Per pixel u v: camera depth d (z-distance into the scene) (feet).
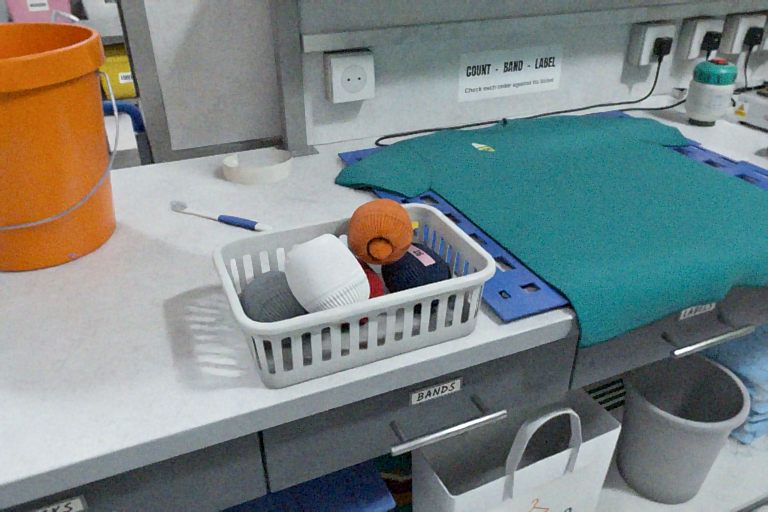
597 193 3.215
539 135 3.992
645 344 2.834
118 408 1.950
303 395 2.005
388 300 1.960
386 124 4.130
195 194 3.347
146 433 1.859
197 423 1.894
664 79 4.948
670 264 2.571
